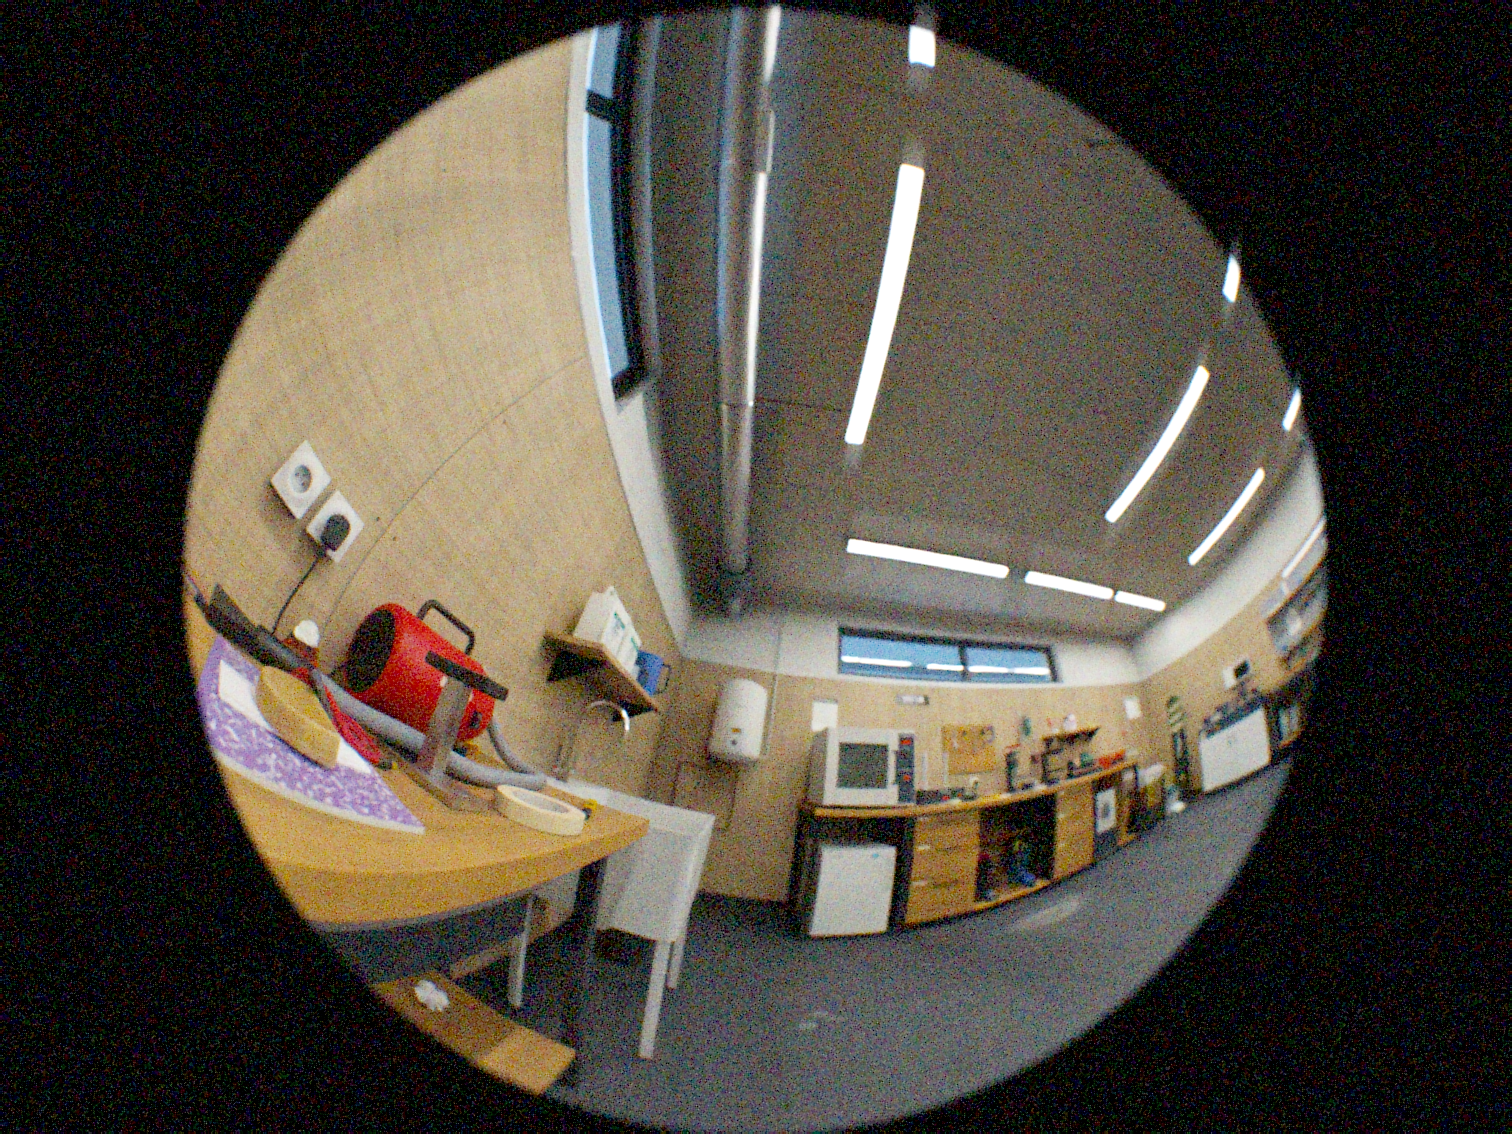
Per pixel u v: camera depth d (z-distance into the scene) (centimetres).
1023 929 66.1
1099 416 116.3
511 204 27.5
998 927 79.7
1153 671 232.4
